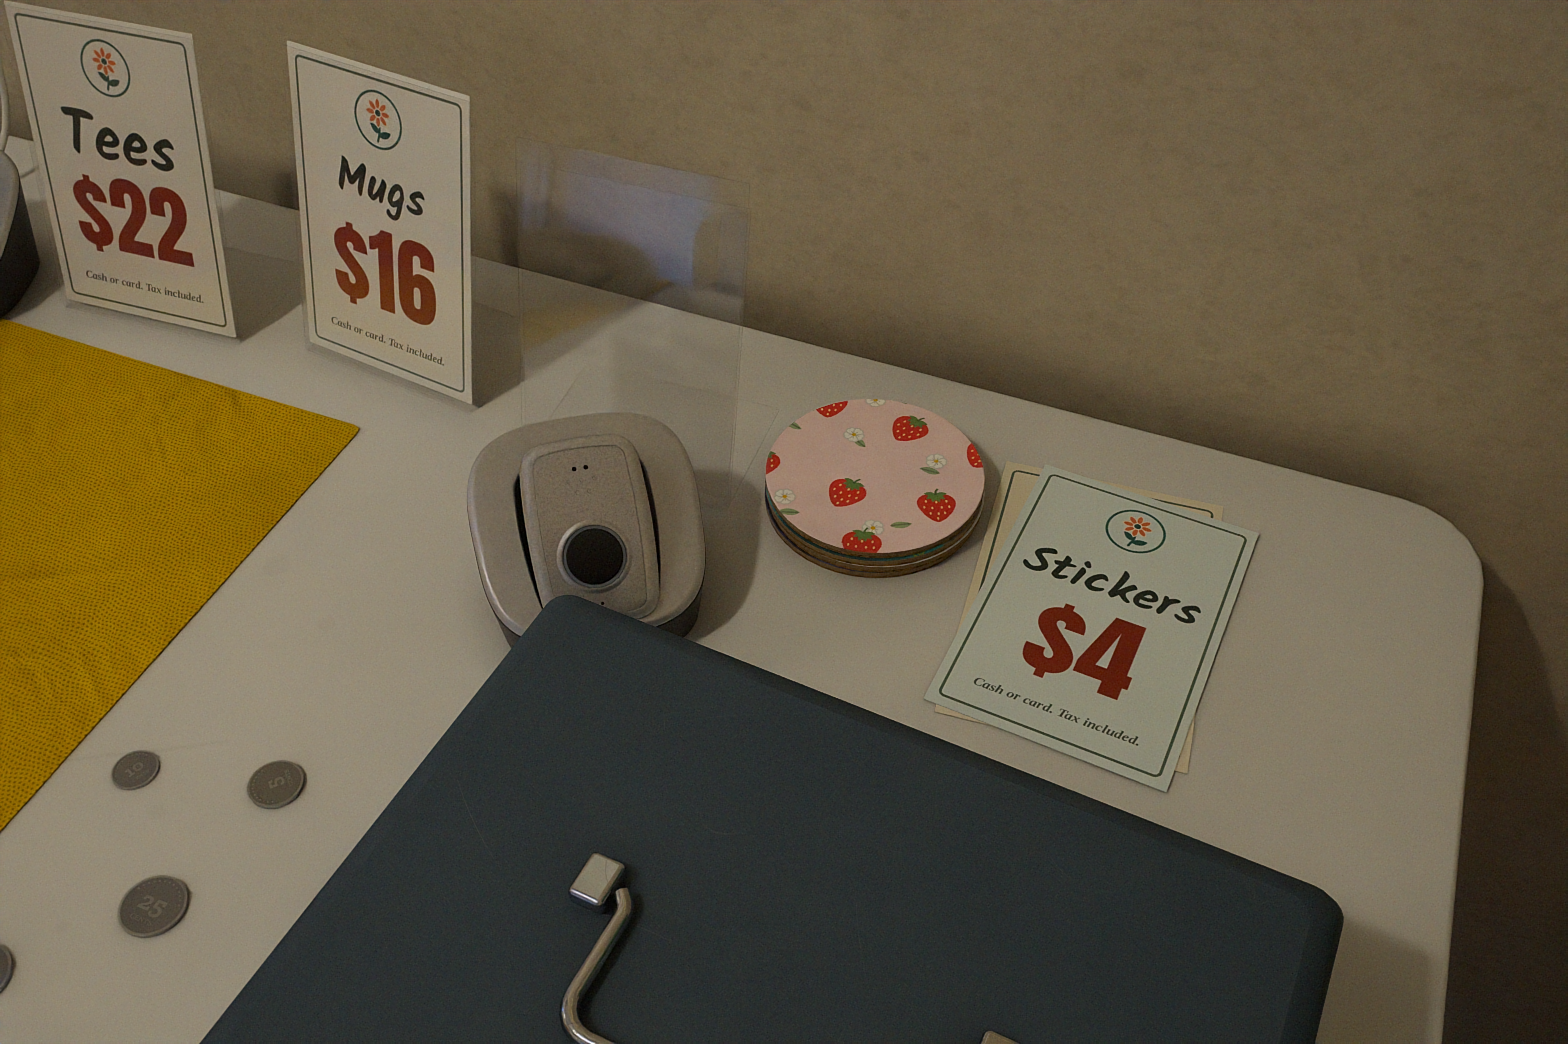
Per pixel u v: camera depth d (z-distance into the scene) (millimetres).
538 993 400
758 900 420
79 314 755
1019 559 637
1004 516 656
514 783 447
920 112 649
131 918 515
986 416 704
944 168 664
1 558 635
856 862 429
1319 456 695
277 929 514
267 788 553
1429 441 666
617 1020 395
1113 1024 395
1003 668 595
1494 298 605
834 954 409
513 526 591
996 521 654
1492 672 747
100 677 590
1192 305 664
